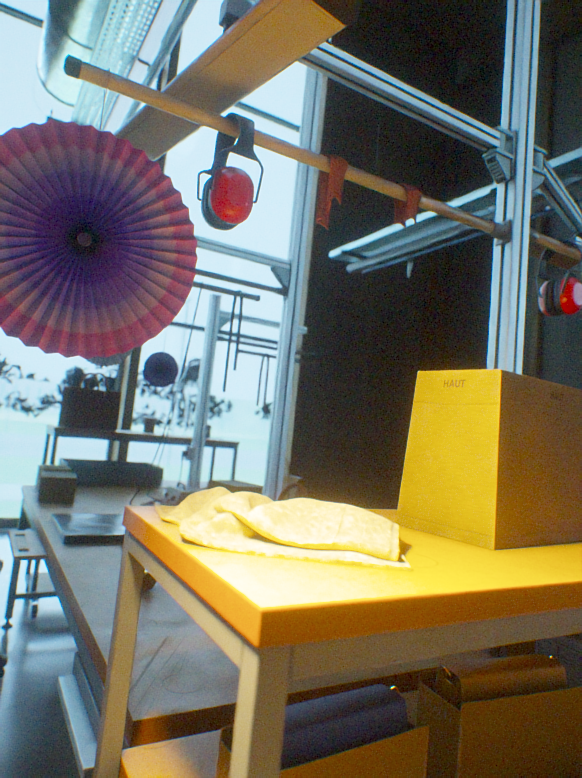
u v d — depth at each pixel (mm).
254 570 499
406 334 7692
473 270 7629
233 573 482
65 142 870
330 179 1094
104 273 883
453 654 1211
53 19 3809
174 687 943
